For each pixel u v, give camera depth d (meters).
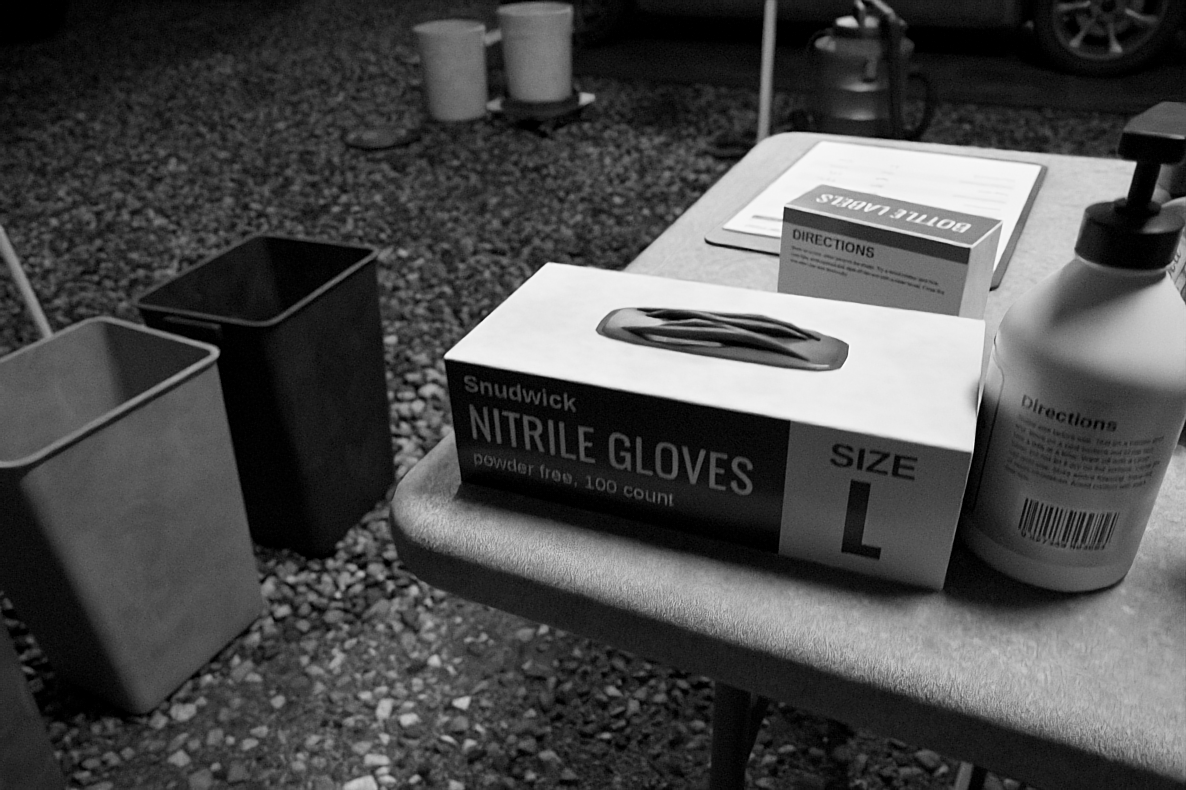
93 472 1.086
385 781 1.178
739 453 0.396
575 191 3.180
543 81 3.705
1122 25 4.220
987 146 3.478
